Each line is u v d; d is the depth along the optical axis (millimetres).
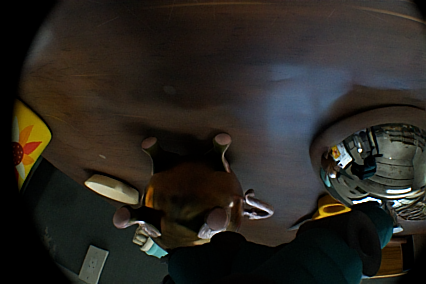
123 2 85
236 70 107
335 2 73
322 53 91
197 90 123
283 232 389
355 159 108
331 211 229
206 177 144
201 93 125
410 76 90
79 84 136
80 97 148
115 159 234
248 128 145
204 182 141
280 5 78
